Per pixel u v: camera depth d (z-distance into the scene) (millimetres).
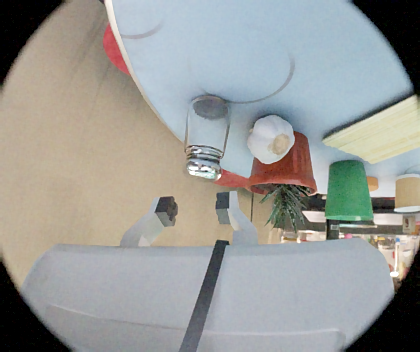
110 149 779
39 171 545
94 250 110
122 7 110
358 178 278
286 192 239
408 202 292
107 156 767
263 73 154
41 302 88
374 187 357
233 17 112
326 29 107
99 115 742
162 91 194
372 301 62
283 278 79
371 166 305
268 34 120
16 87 478
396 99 149
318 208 960
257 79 162
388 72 124
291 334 65
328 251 82
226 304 76
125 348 71
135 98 890
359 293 66
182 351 58
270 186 265
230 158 359
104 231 735
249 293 77
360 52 117
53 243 574
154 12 113
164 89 190
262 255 88
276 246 91
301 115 202
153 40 135
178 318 75
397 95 144
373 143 212
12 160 476
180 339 71
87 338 75
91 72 699
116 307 83
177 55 147
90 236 685
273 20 109
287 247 89
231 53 139
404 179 309
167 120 250
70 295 90
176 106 217
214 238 1463
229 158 360
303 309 68
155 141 983
